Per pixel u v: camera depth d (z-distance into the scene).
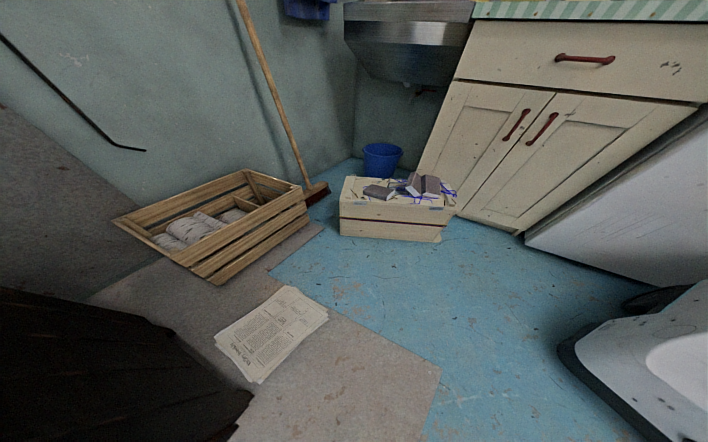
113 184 0.605
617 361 0.463
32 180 0.471
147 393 0.292
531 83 0.583
